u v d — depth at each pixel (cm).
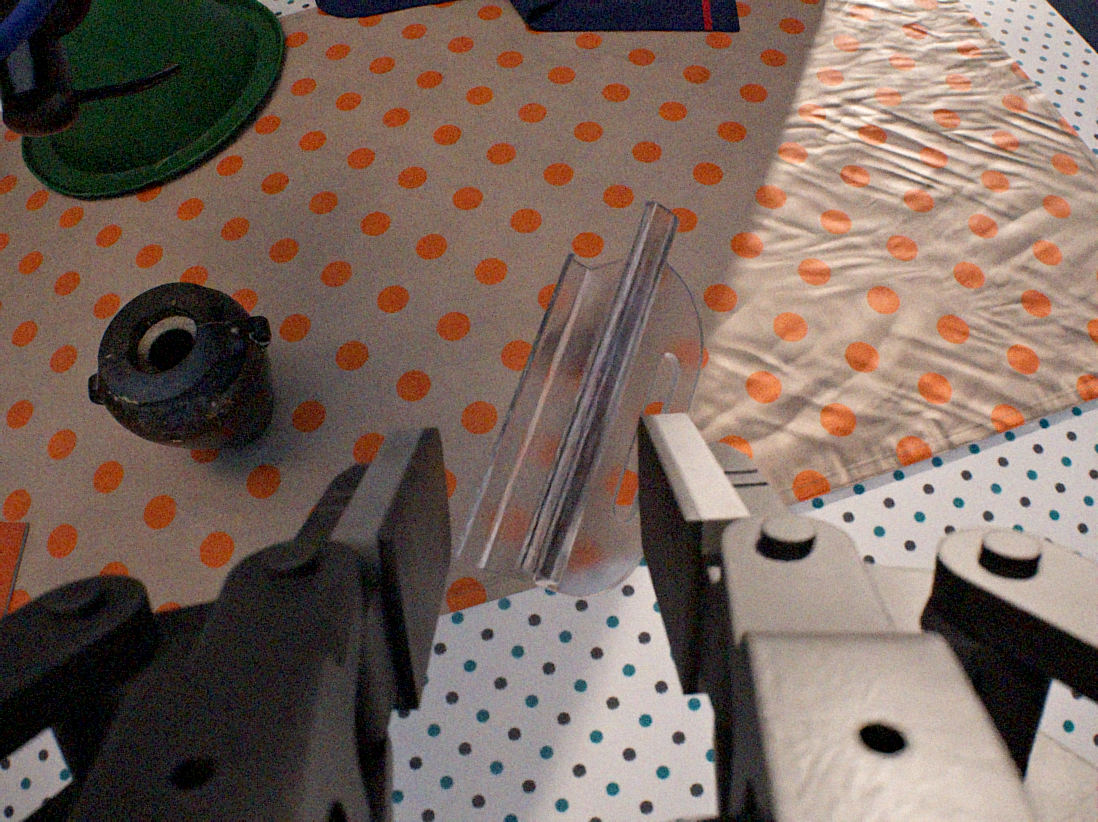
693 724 34.6
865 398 41.5
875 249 46.0
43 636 5.4
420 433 10.1
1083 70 53.2
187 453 42.1
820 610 5.4
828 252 46.0
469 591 37.8
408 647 7.6
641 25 56.2
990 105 51.4
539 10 57.6
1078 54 54.1
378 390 43.2
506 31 57.0
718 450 9.9
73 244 49.9
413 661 7.7
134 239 49.6
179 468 41.7
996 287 44.3
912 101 51.7
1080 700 33.7
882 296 44.4
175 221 50.1
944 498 38.7
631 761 34.0
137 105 48.6
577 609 37.3
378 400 42.9
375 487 8.3
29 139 54.6
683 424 9.8
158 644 6.1
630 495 39.7
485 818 33.1
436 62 55.7
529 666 36.2
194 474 41.5
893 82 52.7
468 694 35.7
